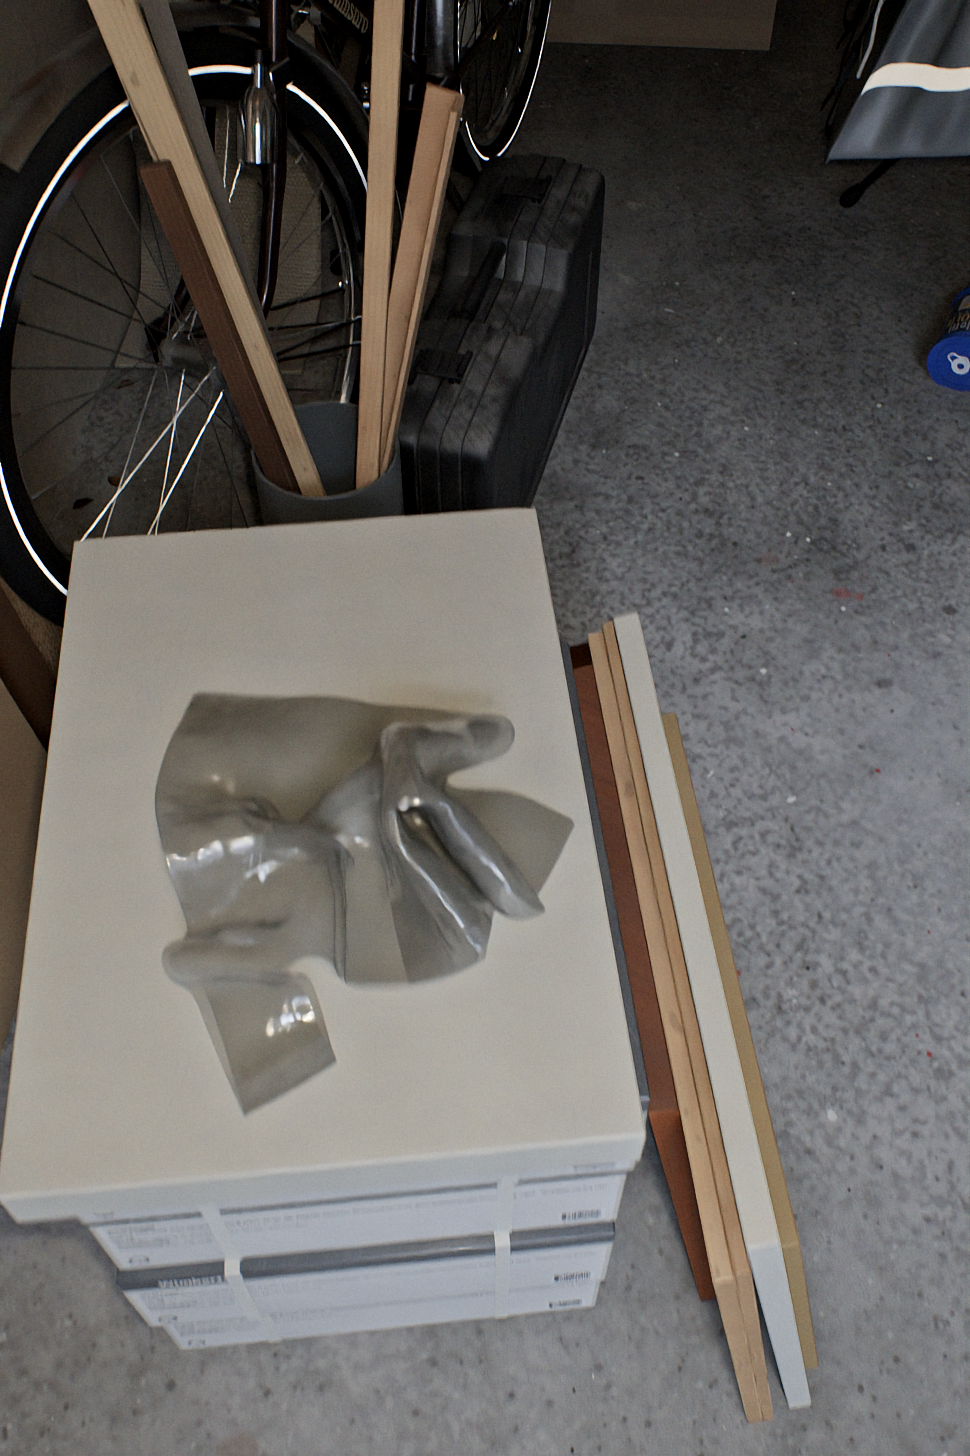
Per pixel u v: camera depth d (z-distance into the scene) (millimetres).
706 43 2401
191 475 1715
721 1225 727
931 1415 1051
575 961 755
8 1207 685
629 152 2190
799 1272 838
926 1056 1236
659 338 1888
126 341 1874
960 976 1285
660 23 2379
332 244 2029
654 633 1551
